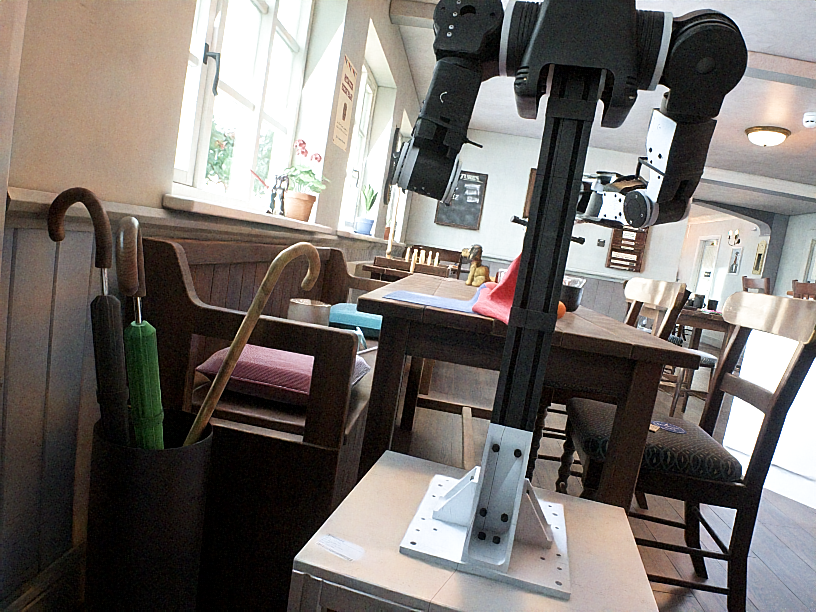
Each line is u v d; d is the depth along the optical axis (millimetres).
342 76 2488
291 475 1079
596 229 6291
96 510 855
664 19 631
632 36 626
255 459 1084
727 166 5931
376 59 3480
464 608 587
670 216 782
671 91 658
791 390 1187
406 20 3319
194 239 1304
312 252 1043
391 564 650
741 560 1241
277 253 1845
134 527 845
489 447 728
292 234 2094
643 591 669
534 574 658
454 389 3459
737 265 9170
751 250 8805
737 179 6068
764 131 4370
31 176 808
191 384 1108
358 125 3679
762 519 2099
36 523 942
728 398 4655
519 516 732
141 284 741
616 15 627
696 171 728
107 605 861
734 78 624
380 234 4520
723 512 2119
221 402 1166
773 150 4977
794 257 7893
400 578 624
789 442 2390
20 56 720
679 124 681
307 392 1156
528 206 6243
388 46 3447
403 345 1130
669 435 1352
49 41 789
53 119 830
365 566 637
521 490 688
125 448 826
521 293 710
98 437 844
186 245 1213
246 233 1653
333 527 713
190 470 886
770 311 1411
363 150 4045
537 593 635
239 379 1177
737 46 602
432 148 689
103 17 895
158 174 1158
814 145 4573
